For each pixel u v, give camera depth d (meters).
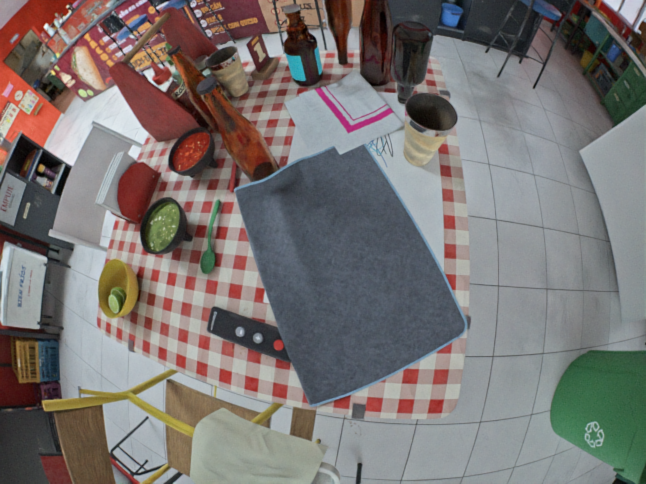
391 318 0.350
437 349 0.329
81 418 0.238
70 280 1.381
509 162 1.150
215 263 0.413
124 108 1.854
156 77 0.350
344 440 0.916
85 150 0.535
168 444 0.469
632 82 0.600
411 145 0.359
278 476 0.283
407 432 0.888
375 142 0.433
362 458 0.878
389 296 0.358
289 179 0.428
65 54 1.274
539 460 0.674
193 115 0.444
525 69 1.341
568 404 0.639
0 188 0.630
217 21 1.544
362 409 0.321
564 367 0.814
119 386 1.099
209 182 0.461
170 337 0.388
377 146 0.430
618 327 0.763
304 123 0.463
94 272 1.346
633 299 0.614
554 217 1.031
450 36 1.486
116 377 1.117
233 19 1.543
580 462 0.550
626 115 0.844
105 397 0.307
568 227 1.001
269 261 0.396
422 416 0.305
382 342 0.344
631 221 0.650
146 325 0.400
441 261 0.363
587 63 1.211
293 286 0.378
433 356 0.329
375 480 0.832
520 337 0.918
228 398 1.028
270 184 0.414
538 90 1.269
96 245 0.574
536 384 0.831
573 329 0.857
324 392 0.331
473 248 1.066
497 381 0.883
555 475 0.589
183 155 0.432
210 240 0.413
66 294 1.356
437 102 0.320
